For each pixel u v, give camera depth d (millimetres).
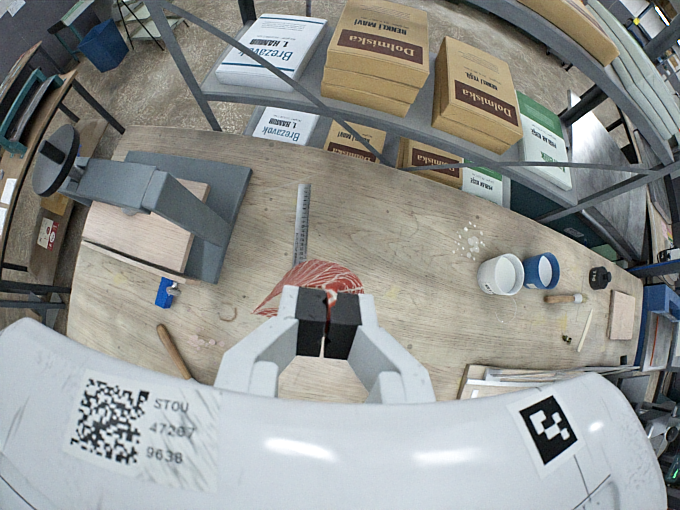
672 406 235
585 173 796
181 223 344
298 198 591
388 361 67
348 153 937
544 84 1923
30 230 1333
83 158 271
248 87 576
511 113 502
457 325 575
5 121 465
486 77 515
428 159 843
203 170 557
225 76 540
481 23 2008
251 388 53
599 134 796
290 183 596
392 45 442
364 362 77
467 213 616
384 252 587
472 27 1964
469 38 1911
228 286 554
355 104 585
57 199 1096
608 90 217
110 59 1472
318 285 95
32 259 1108
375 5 468
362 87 521
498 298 591
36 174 197
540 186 596
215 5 1799
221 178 557
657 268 664
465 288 588
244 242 570
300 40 551
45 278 1107
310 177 601
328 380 540
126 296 530
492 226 617
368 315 81
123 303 527
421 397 57
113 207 435
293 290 86
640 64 141
